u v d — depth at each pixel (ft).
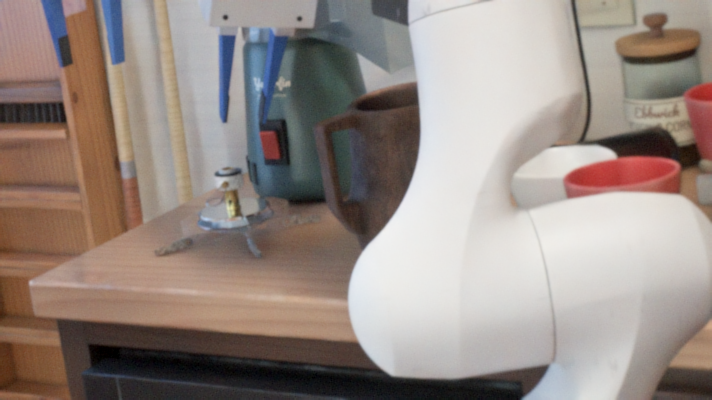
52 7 6.119
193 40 8.241
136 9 8.385
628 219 3.925
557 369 4.118
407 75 7.637
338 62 6.873
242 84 8.145
